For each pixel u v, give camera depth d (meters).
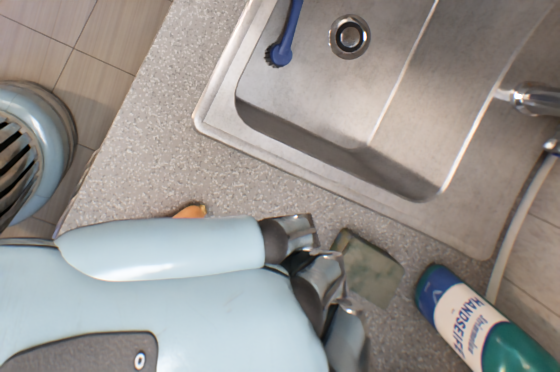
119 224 0.122
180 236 0.118
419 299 0.518
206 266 0.114
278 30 0.644
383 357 0.526
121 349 0.097
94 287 0.105
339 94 0.673
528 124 0.537
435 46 0.651
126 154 0.444
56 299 0.100
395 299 0.526
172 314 0.103
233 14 0.454
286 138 0.510
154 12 1.331
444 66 0.615
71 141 1.218
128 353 0.097
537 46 0.529
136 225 0.121
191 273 0.113
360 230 0.509
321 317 0.115
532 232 0.532
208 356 0.100
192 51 0.448
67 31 1.284
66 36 1.285
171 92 0.448
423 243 0.528
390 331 0.526
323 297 0.127
